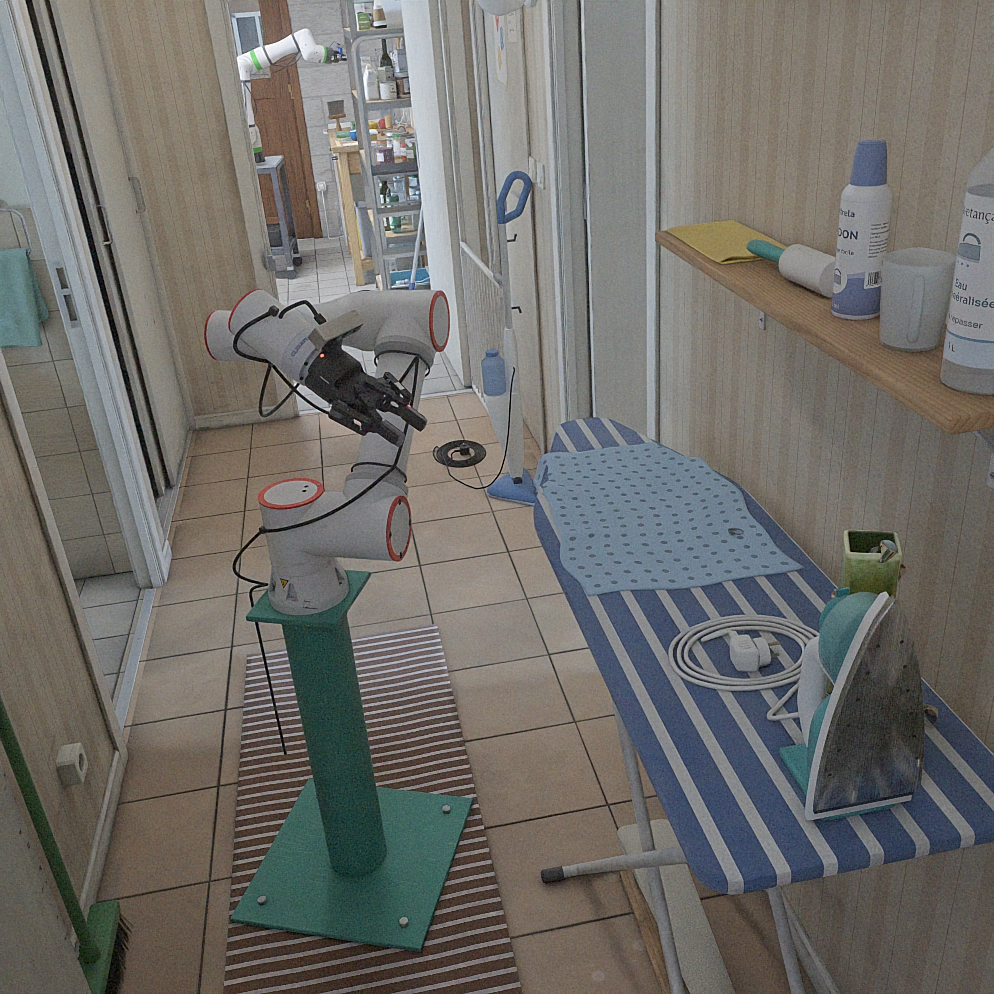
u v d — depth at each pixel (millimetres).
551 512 1699
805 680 1103
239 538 3558
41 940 1420
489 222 4237
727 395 1860
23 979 1361
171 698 2754
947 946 1361
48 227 2756
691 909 1855
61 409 3115
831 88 1331
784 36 1438
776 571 1479
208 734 2606
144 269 3999
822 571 1476
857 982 1671
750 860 1006
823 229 1408
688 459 1840
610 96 2788
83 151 3406
